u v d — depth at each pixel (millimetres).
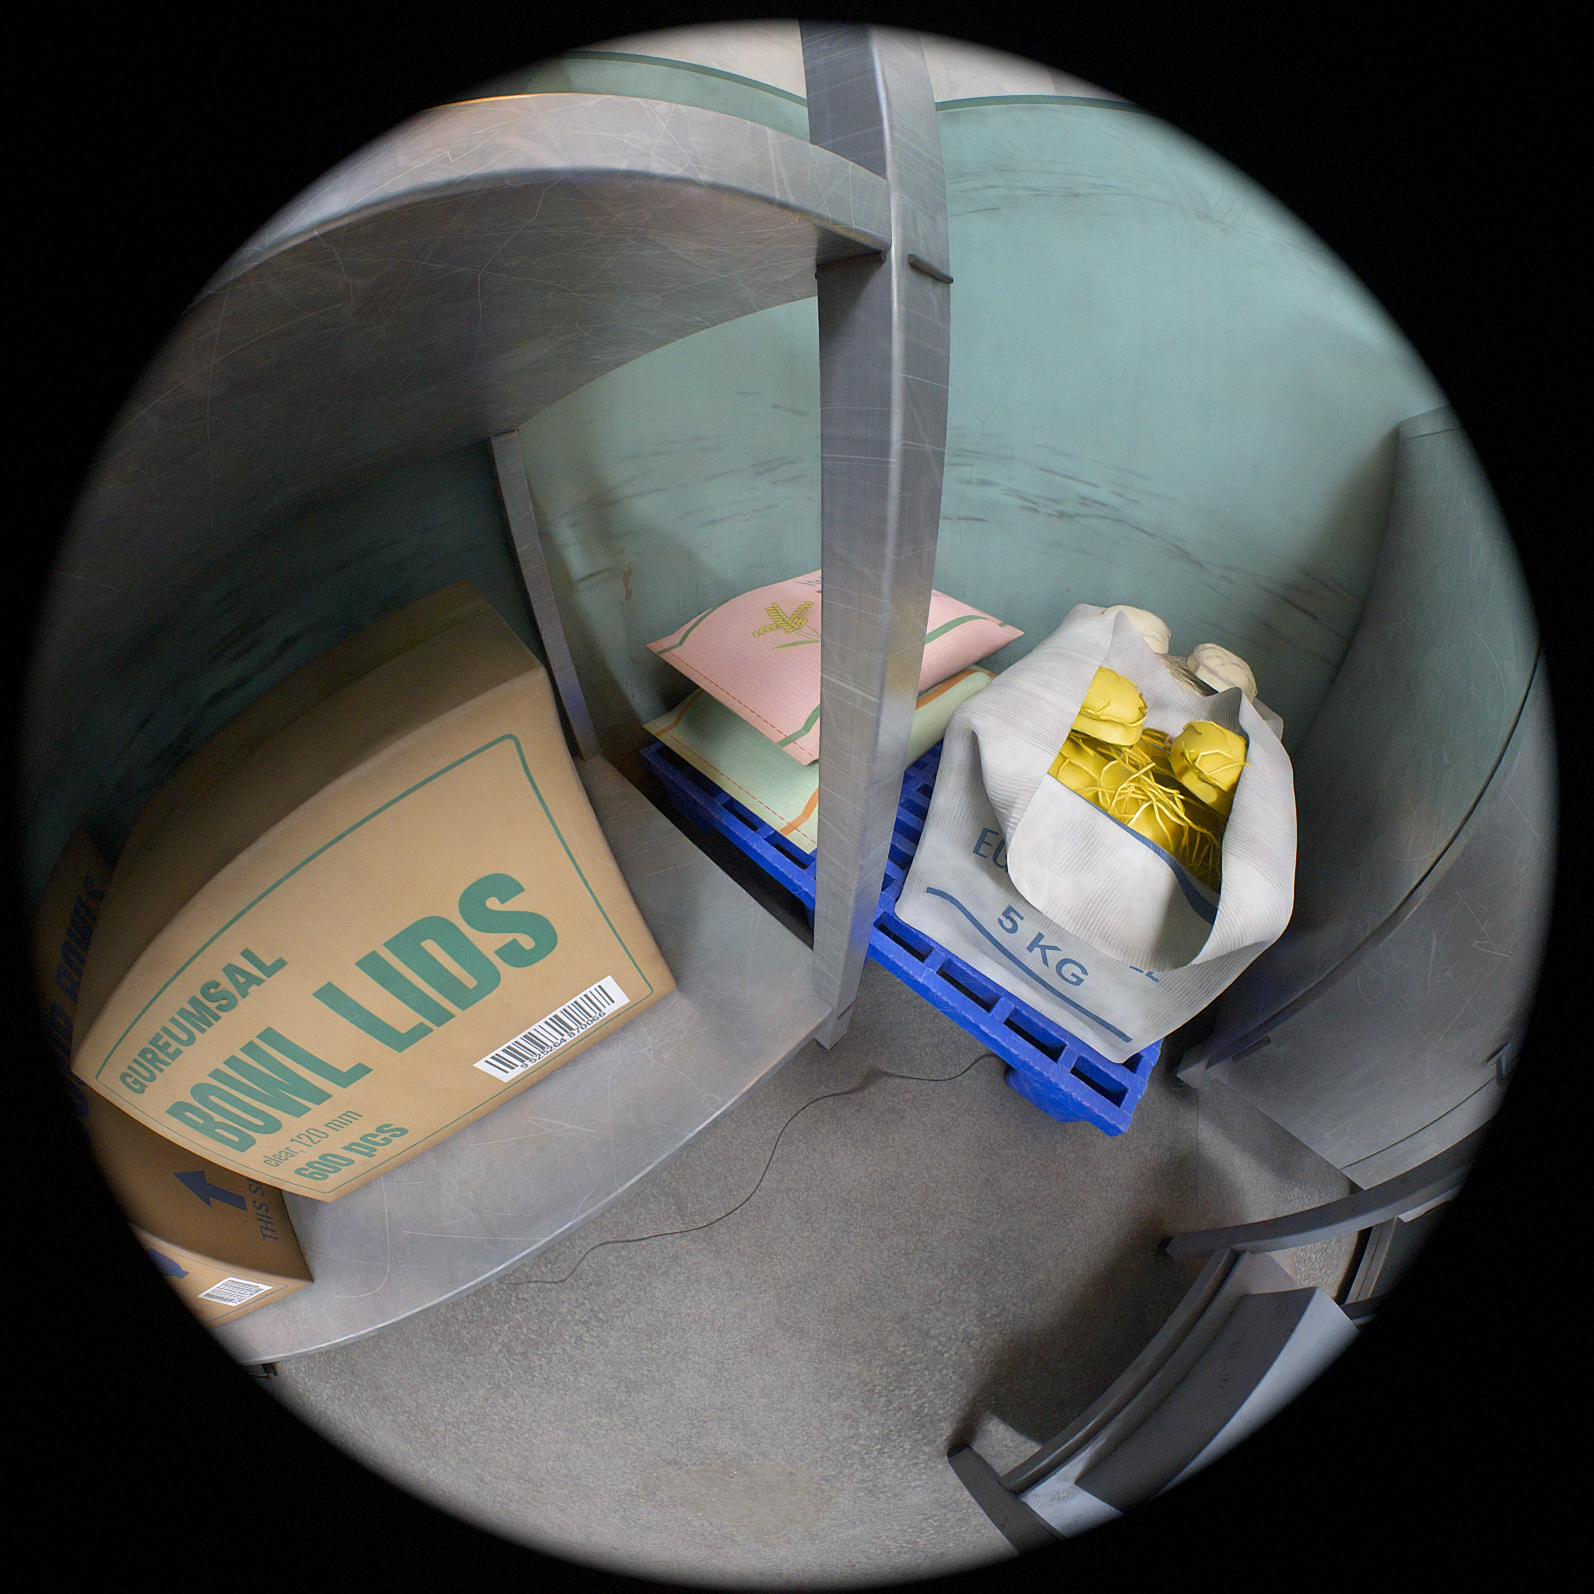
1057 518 532
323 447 96
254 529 138
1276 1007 229
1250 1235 135
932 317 77
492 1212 223
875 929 459
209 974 89
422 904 177
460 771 165
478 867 193
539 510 416
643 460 465
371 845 147
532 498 402
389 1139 213
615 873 258
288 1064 133
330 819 127
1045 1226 304
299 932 129
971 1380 186
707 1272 302
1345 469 149
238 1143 99
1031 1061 345
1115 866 238
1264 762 209
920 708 573
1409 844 115
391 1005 181
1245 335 147
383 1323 107
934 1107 422
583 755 602
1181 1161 308
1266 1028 229
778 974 386
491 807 184
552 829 213
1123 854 235
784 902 628
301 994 135
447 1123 253
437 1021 210
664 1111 301
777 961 395
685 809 713
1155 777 283
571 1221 230
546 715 181
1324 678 315
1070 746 311
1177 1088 371
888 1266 302
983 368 455
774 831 563
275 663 266
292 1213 144
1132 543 467
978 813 334
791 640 504
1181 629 474
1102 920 235
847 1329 253
